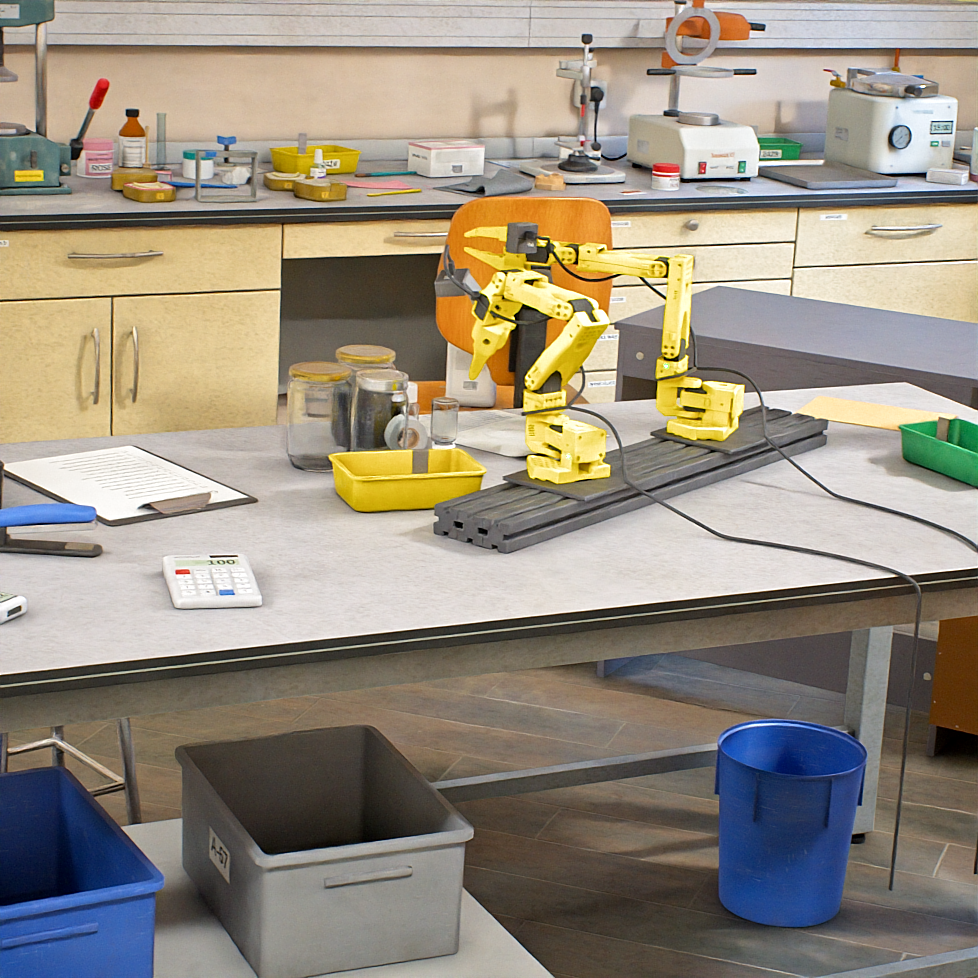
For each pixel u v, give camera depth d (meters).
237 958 3.121
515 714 4.643
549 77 5.970
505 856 4.010
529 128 5.984
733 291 5.038
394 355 3.393
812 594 2.918
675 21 5.743
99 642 2.593
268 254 5.088
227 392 5.133
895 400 3.882
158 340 5.033
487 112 5.922
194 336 5.066
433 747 4.460
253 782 3.393
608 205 5.391
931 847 4.133
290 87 5.682
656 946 3.718
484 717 4.620
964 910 3.898
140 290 4.986
